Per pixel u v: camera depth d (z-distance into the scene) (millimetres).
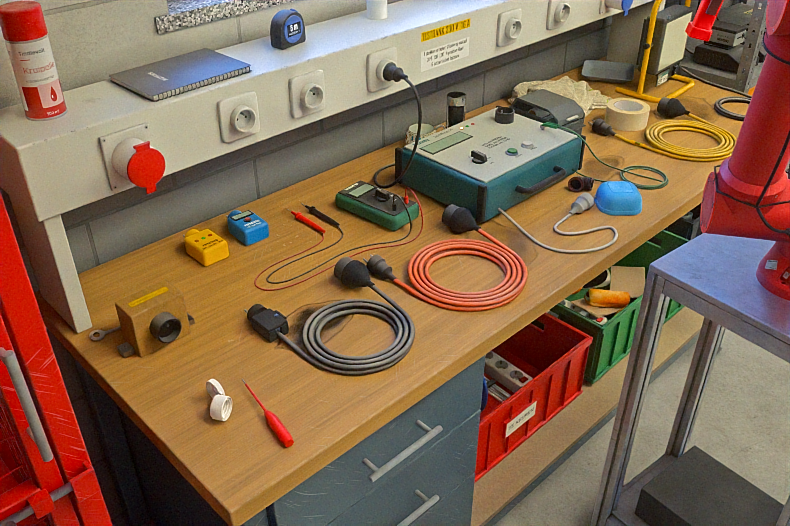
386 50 1566
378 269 1471
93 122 1206
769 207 1333
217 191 1673
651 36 2141
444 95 2078
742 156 1290
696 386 1927
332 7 1687
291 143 1766
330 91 1517
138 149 1199
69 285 1296
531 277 1483
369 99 1603
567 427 2076
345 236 1615
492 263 1525
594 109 2183
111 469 1712
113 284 1475
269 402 1202
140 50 1413
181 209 1625
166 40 1442
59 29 1295
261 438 1138
